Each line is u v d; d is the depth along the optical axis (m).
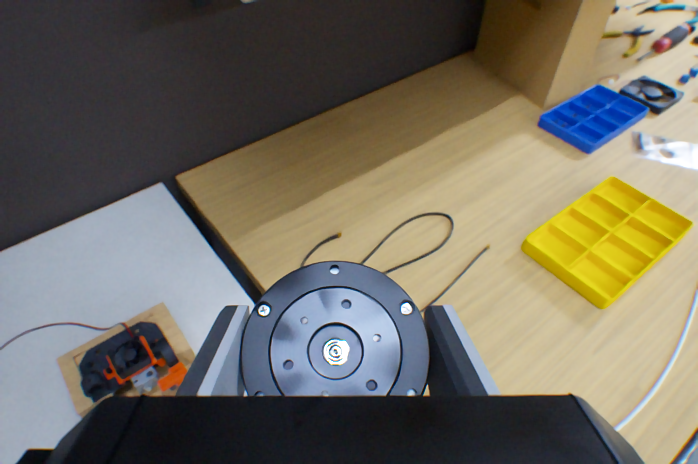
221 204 0.657
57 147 0.576
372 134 0.767
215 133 0.710
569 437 0.080
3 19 0.467
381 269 0.580
